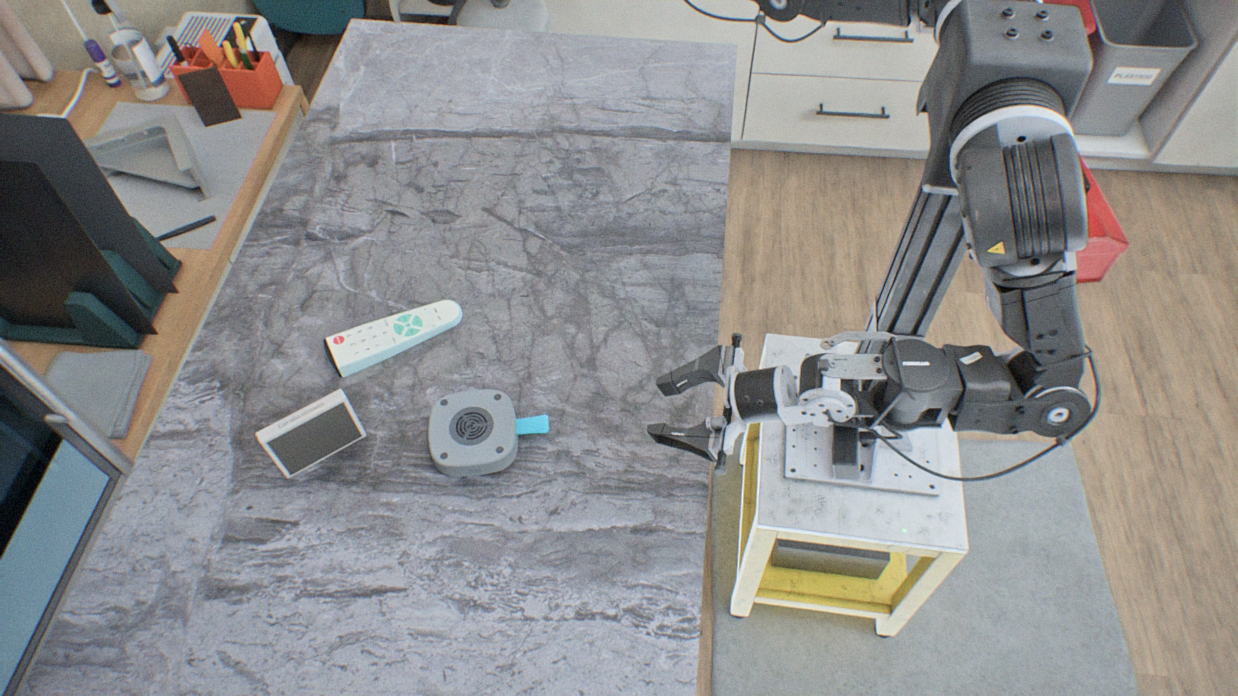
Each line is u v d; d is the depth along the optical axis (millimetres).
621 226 1315
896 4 948
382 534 1033
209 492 1067
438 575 1004
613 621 972
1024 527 1814
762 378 885
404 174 1382
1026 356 872
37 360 1368
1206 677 1647
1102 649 1672
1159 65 2143
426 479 1074
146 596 993
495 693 929
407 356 1180
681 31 2112
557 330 1204
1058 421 839
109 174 1597
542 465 1084
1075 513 1831
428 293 1243
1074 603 1722
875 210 2340
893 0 946
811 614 1712
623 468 1081
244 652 956
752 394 884
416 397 1143
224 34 1989
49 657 956
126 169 1547
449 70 1530
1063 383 822
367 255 1285
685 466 1082
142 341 1381
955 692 1627
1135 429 1950
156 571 1010
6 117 1155
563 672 941
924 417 883
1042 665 1655
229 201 1562
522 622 972
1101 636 1686
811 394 844
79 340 1373
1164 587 1745
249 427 1119
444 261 1277
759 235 2291
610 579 1000
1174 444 1928
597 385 1151
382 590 995
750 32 2097
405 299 1237
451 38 1582
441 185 1367
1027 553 1781
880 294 1146
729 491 1864
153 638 966
